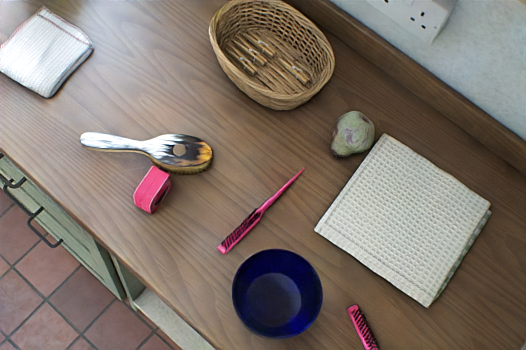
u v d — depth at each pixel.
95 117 1.124
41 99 1.133
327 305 1.010
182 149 1.067
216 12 1.129
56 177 1.076
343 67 1.187
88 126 1.116
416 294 1.004
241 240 1.046
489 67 1.017
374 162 1.088
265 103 1.121
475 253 1.055
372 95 1.166
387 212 1.052
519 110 1.037
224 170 1.094
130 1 1.226
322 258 1.040
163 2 1.228
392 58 1.142
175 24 1.209
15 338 1.876
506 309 1.019
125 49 1.182
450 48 1.048
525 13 0.895
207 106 1.142
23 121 1.115
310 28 1.126
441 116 1.155
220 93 1.153
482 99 1.080
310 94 1.071
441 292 1.026
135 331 1.899
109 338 1.888
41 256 1.977
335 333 0.993
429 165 1.090
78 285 1.946
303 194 1.083
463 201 1.067
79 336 1.888
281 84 1.160
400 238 1.037
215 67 1.175
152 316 1.787
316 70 1.149
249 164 1.101
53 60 1.143
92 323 1.905
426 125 1.146
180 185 1.080
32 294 1.929
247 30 1.200
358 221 1.047
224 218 1.060
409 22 1.024
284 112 1.144
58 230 1.632
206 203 1.069
